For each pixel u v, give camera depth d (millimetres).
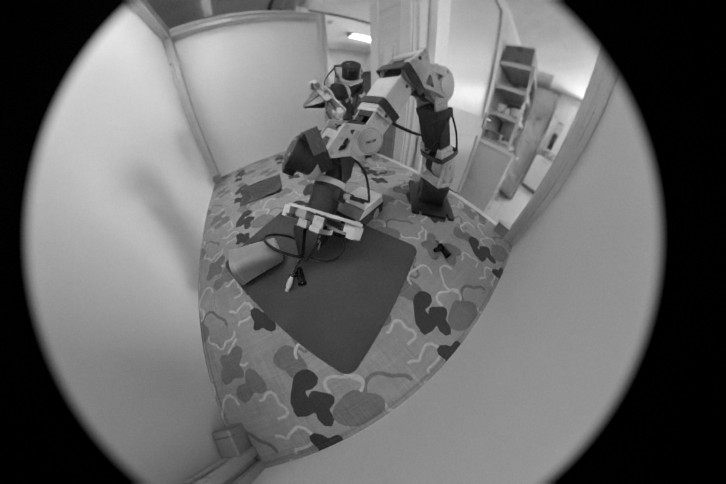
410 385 153
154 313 116
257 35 301
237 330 214
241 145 672
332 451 85
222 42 249
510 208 1536
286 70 509
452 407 72
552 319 51
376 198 337
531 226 222
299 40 405
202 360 159
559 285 62
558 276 69
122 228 97
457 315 214
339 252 318
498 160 925
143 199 152
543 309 68
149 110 145
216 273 294
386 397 146
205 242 364
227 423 100
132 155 118
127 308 75
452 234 339
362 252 315
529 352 53
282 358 189
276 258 276
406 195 451
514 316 108
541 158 1441
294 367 181
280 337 213
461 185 1303
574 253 57
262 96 553
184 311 185
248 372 167
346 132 193
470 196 1380
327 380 169
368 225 371
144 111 128
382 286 264
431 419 74
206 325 211
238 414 116
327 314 236
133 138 113
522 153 1182
